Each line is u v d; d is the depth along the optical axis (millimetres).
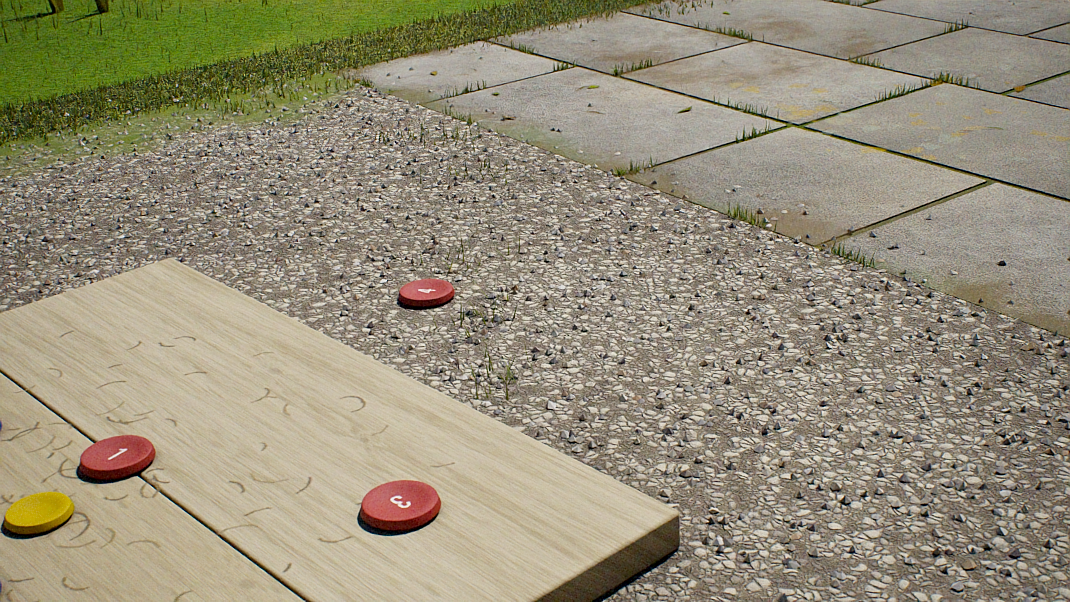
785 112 1851
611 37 2305
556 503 934
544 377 1172
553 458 989
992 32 2198
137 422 1074
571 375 1173
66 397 1120
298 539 910
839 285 1316
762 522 952
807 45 2183
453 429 1036
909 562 897
